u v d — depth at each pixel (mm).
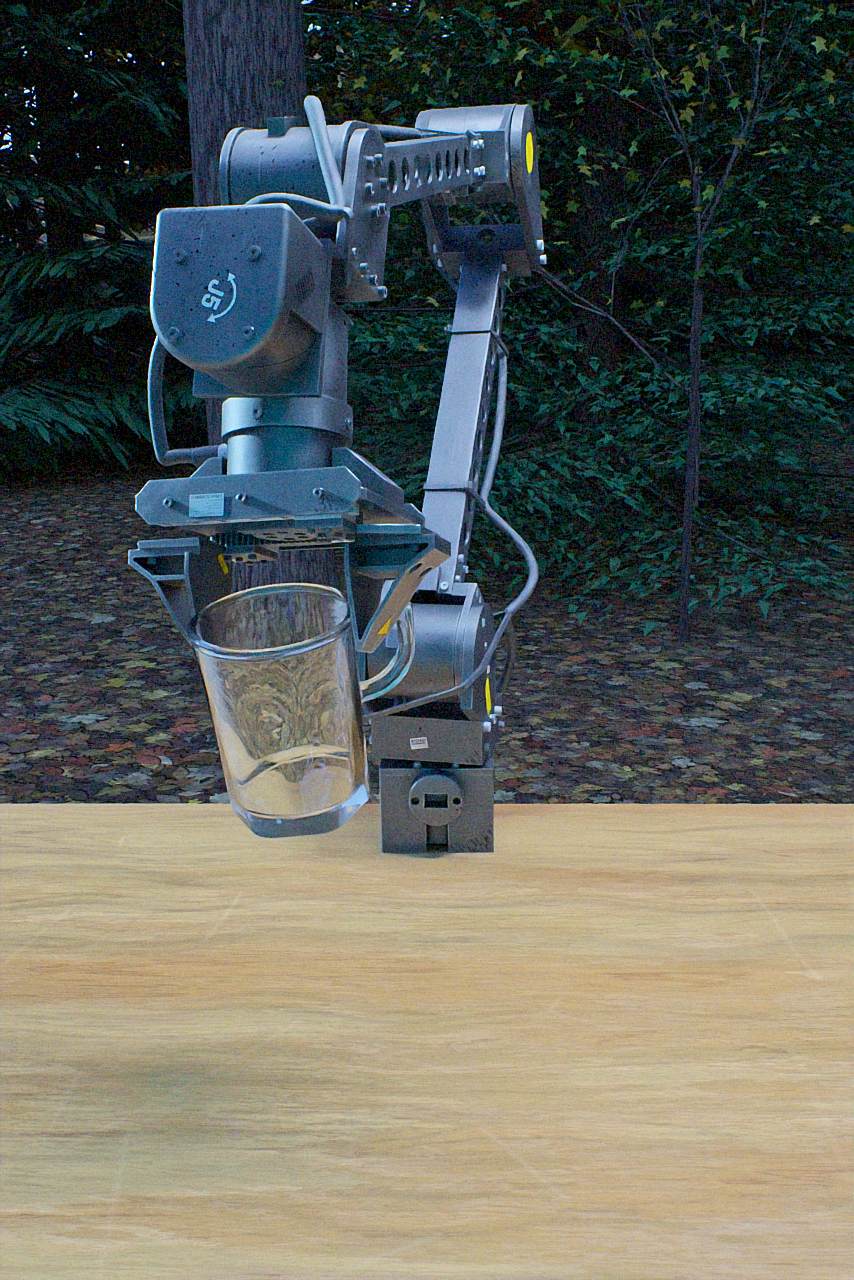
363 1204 545
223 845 927
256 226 509
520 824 956
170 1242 525
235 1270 508
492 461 960
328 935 787
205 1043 670
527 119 926
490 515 942
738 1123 595
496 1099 617
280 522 565
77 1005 711
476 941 776
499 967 744
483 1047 662
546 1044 664
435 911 816
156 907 829
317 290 541
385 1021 688
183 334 513
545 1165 568
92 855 914
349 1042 669
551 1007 699
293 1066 648
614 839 925
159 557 602
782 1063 643
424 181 757
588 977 731
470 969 742
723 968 738
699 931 783
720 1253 513
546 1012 694
